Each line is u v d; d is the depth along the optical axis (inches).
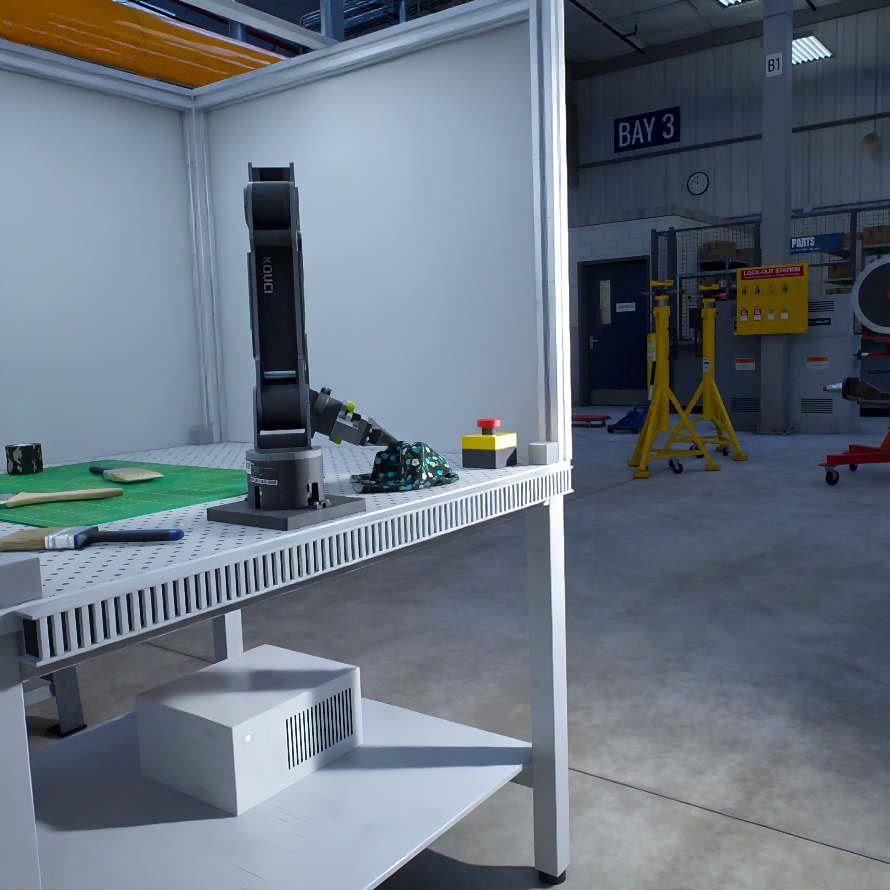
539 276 58.05
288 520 39.26
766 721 87.57
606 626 118.57
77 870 50.14
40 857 51.59
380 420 69.67
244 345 78.01
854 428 341.91
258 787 56.70
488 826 70.22
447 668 105.12
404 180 65.59
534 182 57.47
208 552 35.54
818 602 125.88
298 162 71.68
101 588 30.98
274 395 42.20
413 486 49.00
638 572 145.65
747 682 97.63
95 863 50.78
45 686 88.37
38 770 62.59
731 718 88.55
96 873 49.79
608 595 133.04
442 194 63.72
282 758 58.35
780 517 185.75
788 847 65.88
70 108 68.64
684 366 451.96
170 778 59.21
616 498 215.12
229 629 80.83
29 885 29.91
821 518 183.27
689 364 450.23
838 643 108.92
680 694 94.99
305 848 51.56
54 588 30.75
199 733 56.71
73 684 90.63
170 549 36.34
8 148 64.82
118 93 71.32
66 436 69.46
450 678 101.91
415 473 49.10
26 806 29.71
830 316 335.09
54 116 67.60
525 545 168.15
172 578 32.25
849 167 558.19
